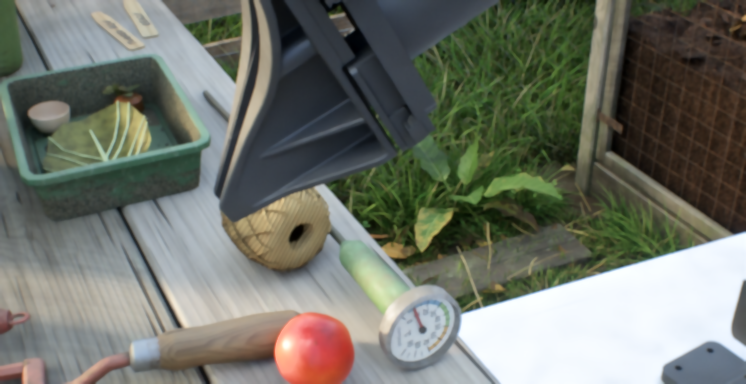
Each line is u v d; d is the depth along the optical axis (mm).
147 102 1064
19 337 733
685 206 2110
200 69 1146
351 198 2269
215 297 772
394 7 350
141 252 844
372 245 832
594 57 2244
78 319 751
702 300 889
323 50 348
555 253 2178
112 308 762
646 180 2206
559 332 853
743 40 2068
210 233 850
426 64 2926
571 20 3162
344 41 349
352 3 331
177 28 1256
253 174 396
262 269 804
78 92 1030
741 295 674
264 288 782
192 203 893
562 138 2599
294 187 403
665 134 2154
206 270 803
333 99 384
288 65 353
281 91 374
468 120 2675
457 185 2324
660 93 2130
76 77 1023
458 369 697
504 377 804
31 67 1157
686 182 2128
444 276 2110
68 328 742
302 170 403
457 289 2070
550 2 3260
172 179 894
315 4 335
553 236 2236
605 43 2200
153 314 755
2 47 1114
